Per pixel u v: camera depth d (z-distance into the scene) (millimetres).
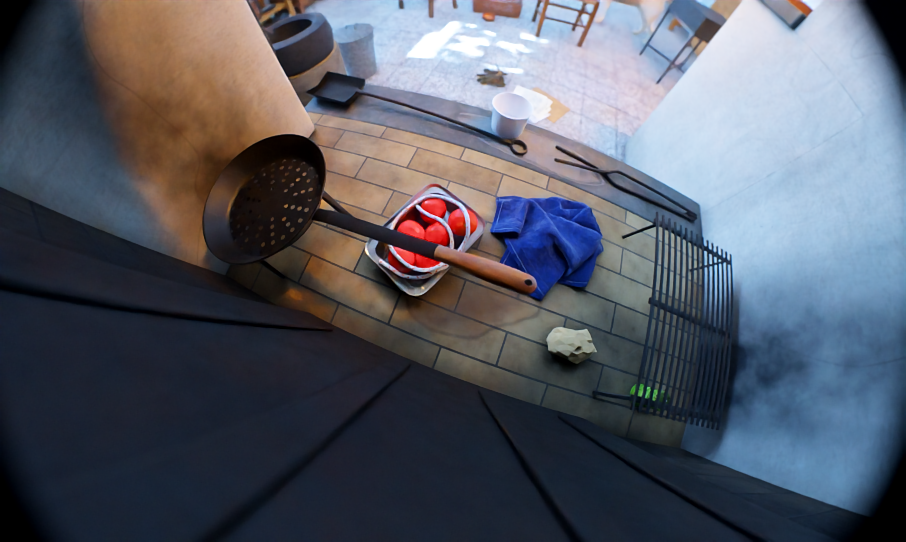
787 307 269
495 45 1465
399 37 1495
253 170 422
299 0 1592
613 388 443
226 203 395
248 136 431
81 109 134
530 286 292
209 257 442
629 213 559
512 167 588
